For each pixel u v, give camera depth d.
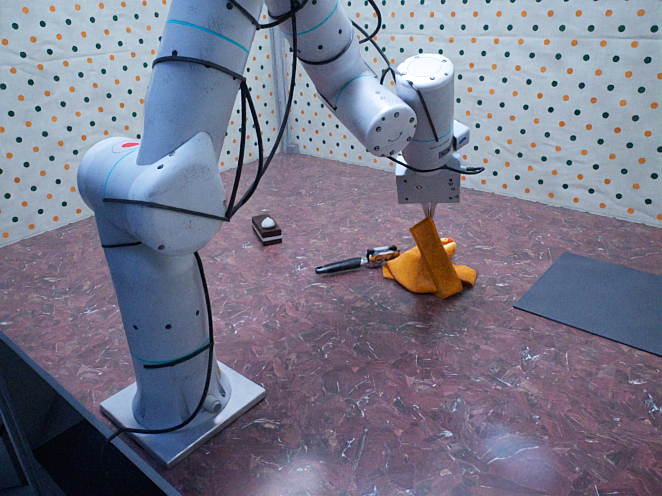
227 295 1.186
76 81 1.517
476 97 1.602
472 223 1.475
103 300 1.191
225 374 0.903
